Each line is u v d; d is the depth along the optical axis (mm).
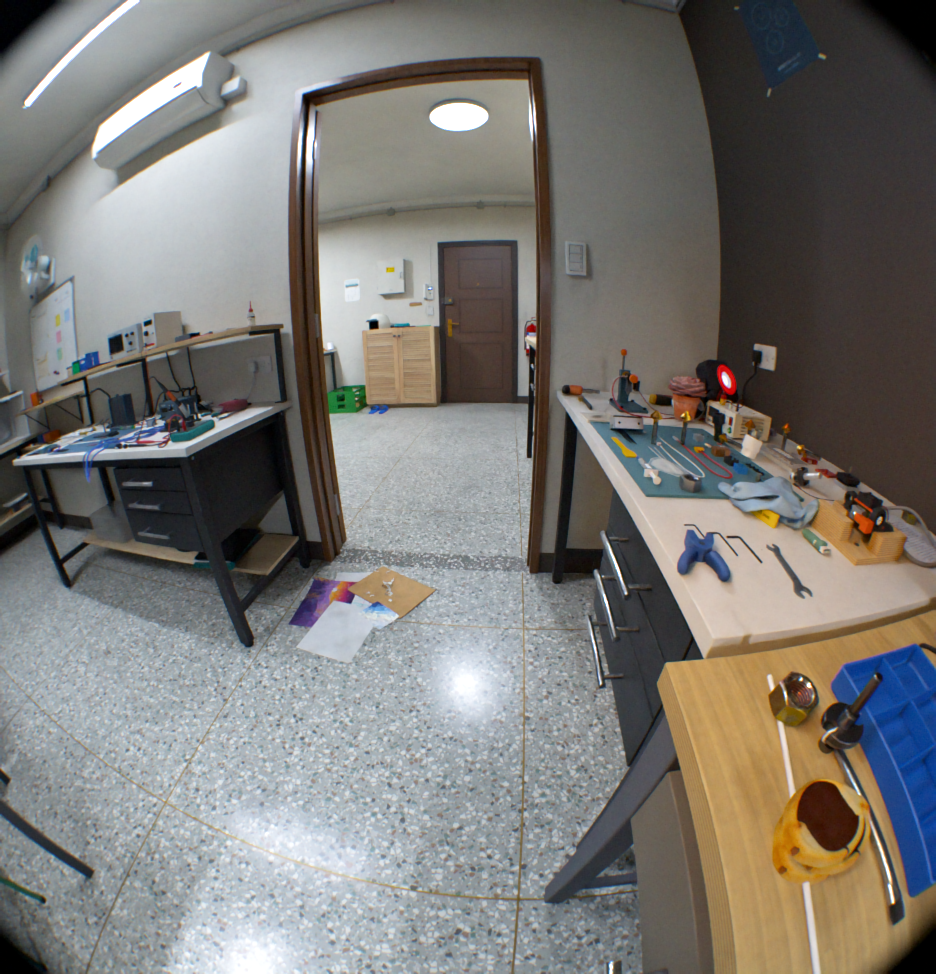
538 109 914
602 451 681
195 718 897
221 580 1090
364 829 677
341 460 3058
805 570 317
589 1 610
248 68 825
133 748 731
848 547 327
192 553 1456
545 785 789
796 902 63
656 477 526
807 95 318
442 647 1262
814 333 662
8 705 621
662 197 1003
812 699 163
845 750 133
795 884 74
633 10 596
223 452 1140
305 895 495
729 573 312
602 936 404
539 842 647
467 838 667
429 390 4750
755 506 422
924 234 223
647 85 796
